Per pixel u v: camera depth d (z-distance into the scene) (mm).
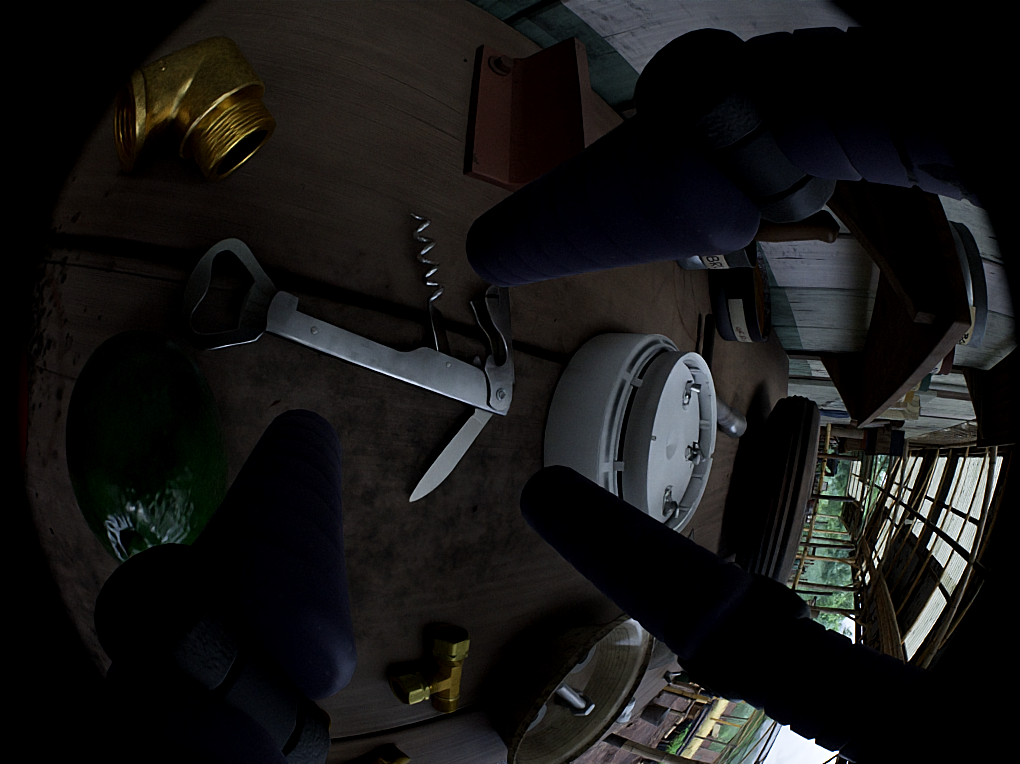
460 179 156
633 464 178
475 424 165
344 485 132
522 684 186
